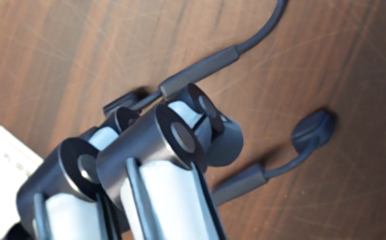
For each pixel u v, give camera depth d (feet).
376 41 0.981
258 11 1.005
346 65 1.000
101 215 0.279
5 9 1.082
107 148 0.278
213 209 0.249
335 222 1.068
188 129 0.290
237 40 1.022
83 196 0.279
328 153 1.041
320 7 0.985
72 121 1.110
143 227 0.235
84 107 1.099
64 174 0.279
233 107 1.051
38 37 1.083
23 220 0.292
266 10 1.002
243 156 1.069
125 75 1.071
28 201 0.291
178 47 1.043
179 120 0.287
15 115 1.128
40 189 0.287
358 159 1.034
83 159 0.296
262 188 1.077
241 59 1.029
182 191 0.249
